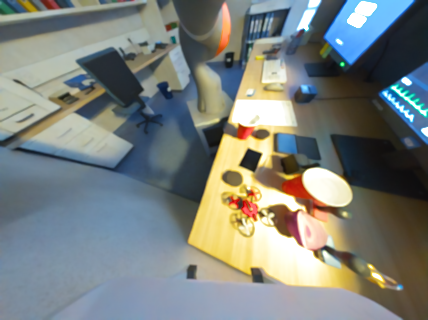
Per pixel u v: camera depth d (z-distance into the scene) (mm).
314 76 555
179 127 1577
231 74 2383
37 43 895
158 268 157
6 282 95
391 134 319
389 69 439
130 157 1371
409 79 241
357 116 375
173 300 55
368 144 300
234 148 371
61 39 999
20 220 164
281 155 331
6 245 124
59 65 999
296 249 211
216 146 1096
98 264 136
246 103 508
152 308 51
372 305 52
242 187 293
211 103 605
